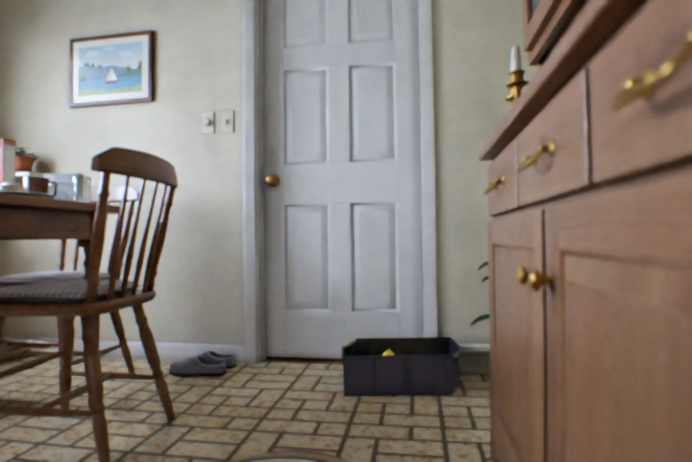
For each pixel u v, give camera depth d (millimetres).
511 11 2105
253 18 2293
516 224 886
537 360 736
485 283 2106
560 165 611
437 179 2147
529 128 777
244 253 2274
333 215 2309
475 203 2119
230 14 2322
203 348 2303
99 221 1197
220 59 2326
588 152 517
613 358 446
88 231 1606
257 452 1313
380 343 2079
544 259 704
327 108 2328
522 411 850
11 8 2533
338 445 1355
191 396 1791
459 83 2138
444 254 2137
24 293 1254
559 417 622
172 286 2348
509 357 973
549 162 663
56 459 1260
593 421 498
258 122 2323
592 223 497
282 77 2362
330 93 2321
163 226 1539
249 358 2263
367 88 2295
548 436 672
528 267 801
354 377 1789
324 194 2318
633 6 418
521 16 2098
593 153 494
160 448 1337
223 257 2307
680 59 279
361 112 2297
